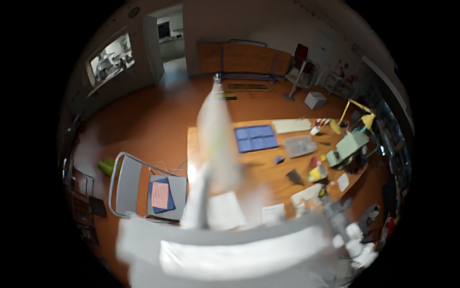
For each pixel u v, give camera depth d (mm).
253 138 661
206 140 86
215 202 461
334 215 300
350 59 1831
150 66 1736
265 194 503
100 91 1292
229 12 1155
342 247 654
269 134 692
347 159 576
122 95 1929
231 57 1976
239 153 607
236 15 1241
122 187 423
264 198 492
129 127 1506
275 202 484
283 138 692
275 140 667
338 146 494
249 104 2006
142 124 1566
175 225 914
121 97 1949
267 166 582
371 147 2040
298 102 2300
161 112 1738
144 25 776
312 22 1141
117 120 1569
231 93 2083
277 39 1821
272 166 584
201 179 77
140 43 1100
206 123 83
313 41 1707
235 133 646
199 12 1026
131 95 2054
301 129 735
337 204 337
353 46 1192
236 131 679
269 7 1019
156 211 604
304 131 751
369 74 2037
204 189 68
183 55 3802
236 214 434
